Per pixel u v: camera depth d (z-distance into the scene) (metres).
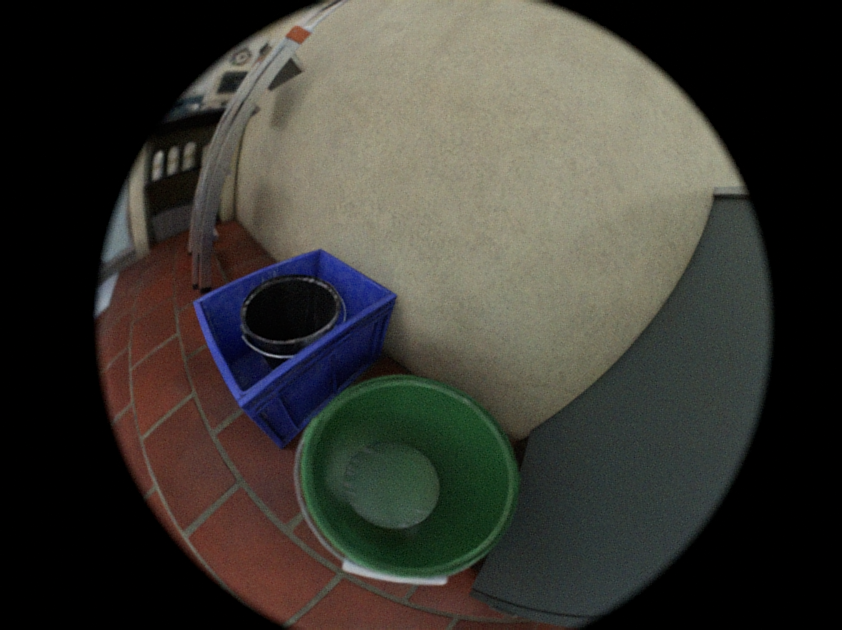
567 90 0.137
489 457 0.264
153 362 0.188
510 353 0.423
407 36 0.141
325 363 0.355
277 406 0.263
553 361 0.382
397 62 0.201
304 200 0.512
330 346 0.328
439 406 0.313
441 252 0.398
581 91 0.125
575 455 0.259
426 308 0.475
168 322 0.290
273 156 0.496
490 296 0.391
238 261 0.645
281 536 0.162
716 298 0.086
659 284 0.212
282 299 0.426
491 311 0.404
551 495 0.234
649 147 0.116
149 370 0.165
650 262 0.210
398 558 0.124
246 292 0.343
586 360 0.343
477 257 0.370
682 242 0.154
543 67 0.124
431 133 0.287
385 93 0.261
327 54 0.194
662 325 0.203
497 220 0.322
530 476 0.331
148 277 0.279
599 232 0.245
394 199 0.388
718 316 0.080
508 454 0.243
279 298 0.418
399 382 0.283
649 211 0.176
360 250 0.491
